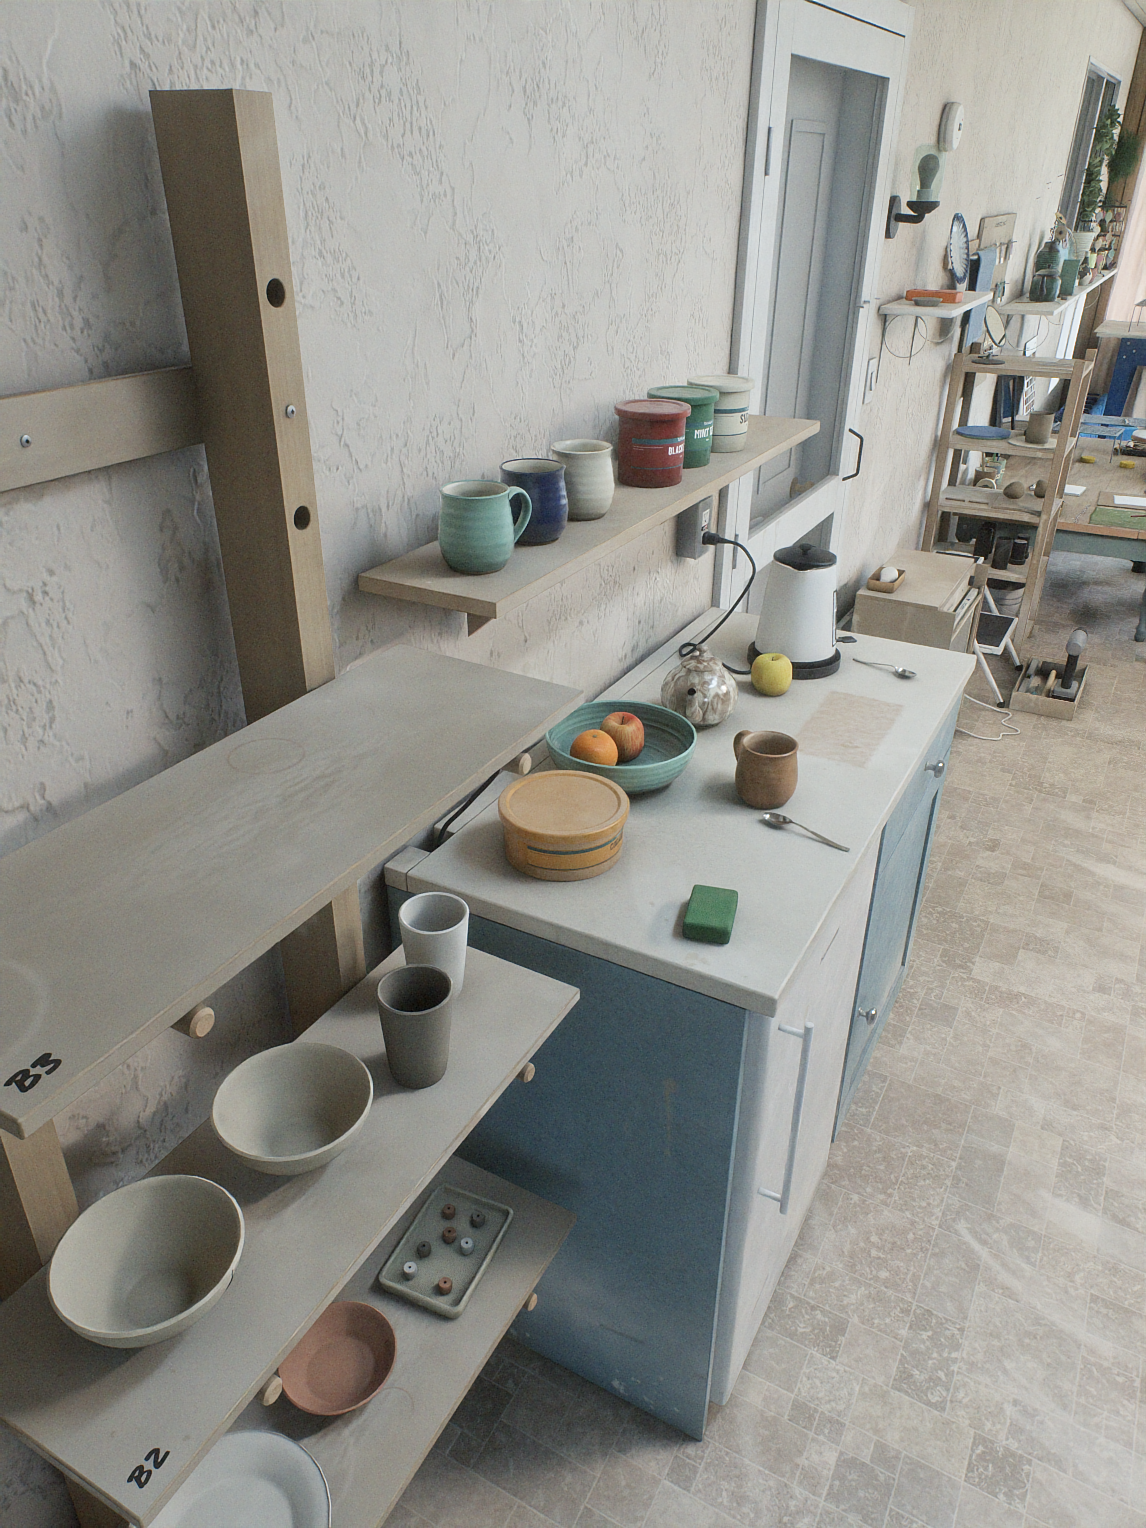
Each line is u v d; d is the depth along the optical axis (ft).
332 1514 3.902
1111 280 24.145
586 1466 5.542
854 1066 7.242
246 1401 2.953
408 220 4.199
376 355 4.215
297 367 3.320
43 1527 4.145
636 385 6.222
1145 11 20.047
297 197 3.686
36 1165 3.163
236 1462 3.998
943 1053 8.140
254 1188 3.510
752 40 6.495
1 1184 3.169
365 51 3.807
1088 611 16.429
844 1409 5.805
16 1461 3.937
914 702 6.572
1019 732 12.809
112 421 3.153
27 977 2.395
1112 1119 7.591
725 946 4.477
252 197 3.026
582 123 5.104
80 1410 2.894
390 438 4.405
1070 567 18.272
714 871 4.961
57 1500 4.176
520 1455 5.586
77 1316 2.961
